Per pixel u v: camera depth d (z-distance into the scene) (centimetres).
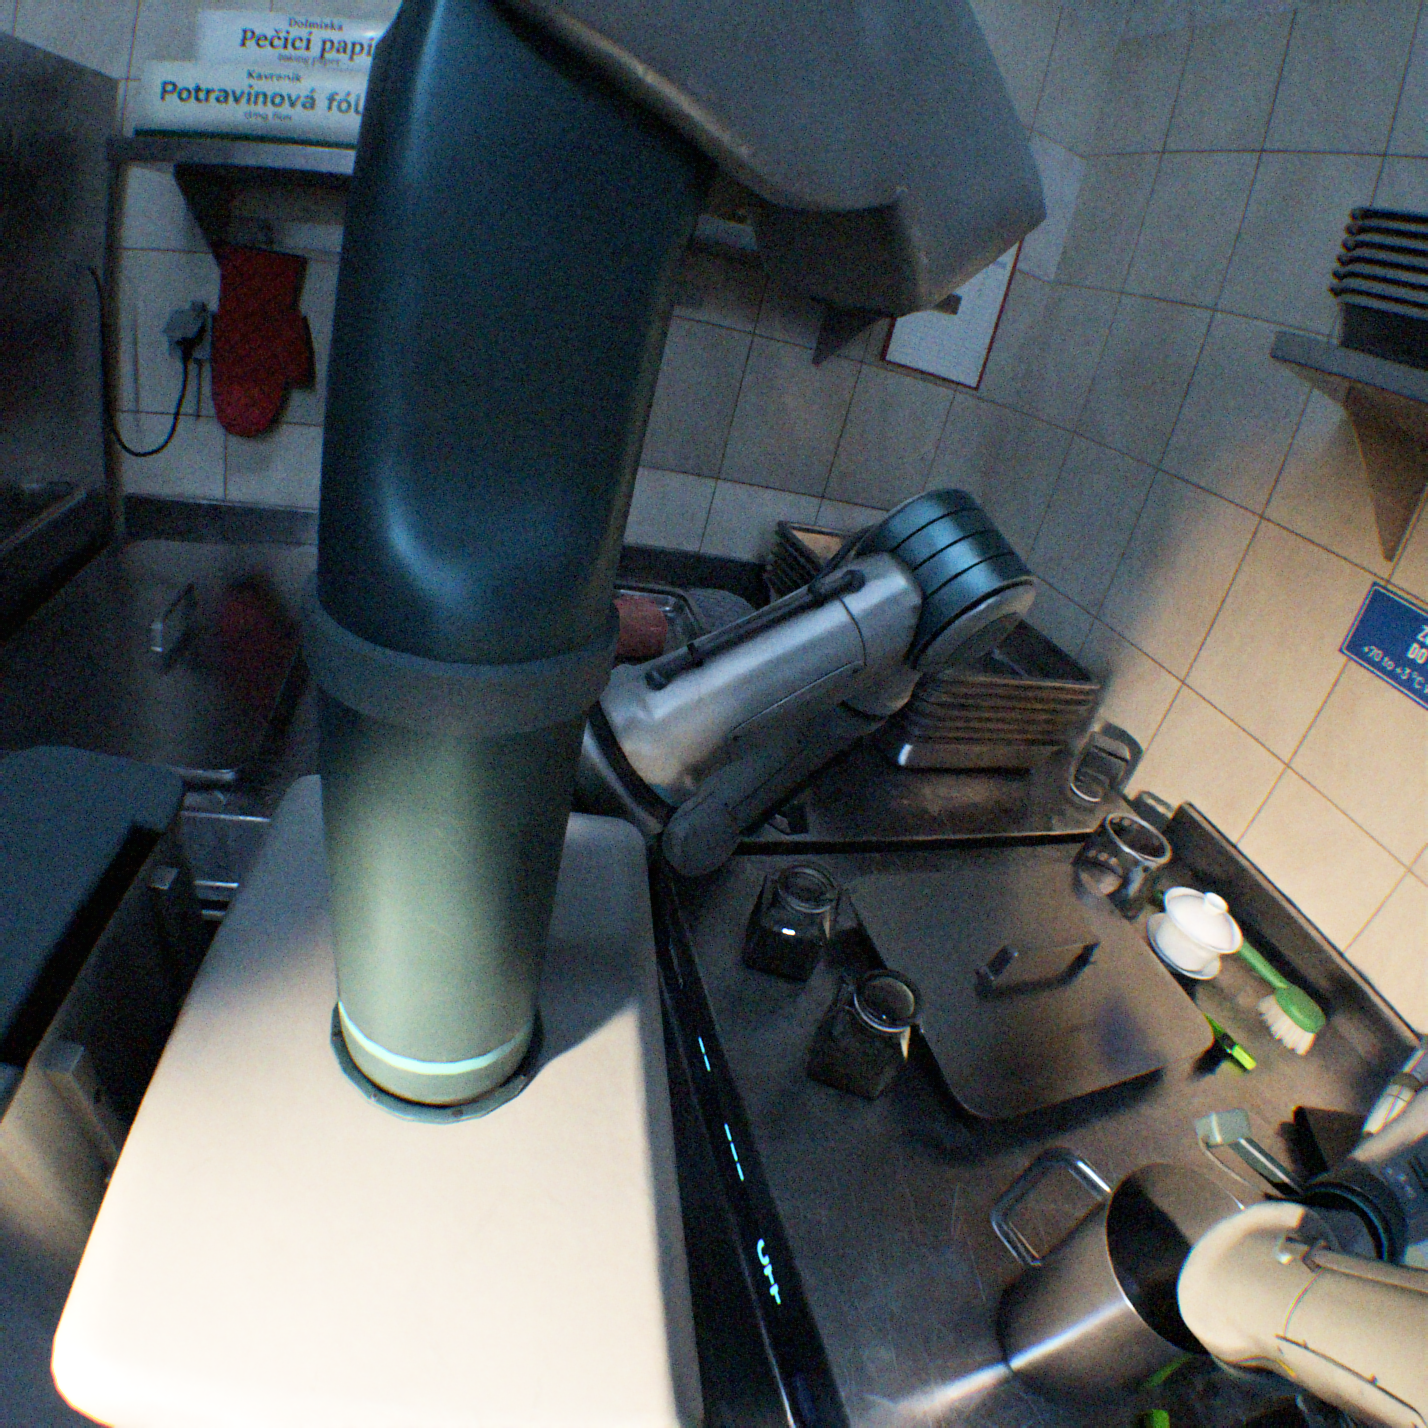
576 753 16.0
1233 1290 21.5
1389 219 45.8
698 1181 57.5
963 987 58.3
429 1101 19.1
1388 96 58.7
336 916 16.8
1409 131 57.3
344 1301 13.9
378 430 11.1
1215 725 92.0
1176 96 92.3
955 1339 35.1
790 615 40.8
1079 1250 32.0
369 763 13.6
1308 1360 15.0
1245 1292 20.6
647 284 11.3
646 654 106.3
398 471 11.5
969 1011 56.0
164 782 25.5
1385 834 65.9
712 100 9.0
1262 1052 60.0
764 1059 53.3
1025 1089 49.4
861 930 66.9
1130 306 107.8
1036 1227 42.7
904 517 41.0
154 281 93.5
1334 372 52.0
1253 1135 50.6
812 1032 56.5
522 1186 18.0
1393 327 47.7
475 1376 13.2
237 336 97.3
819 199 10.3
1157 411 103.6
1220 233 88.7
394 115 8.7
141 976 22.2
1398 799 64.9
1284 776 80.5
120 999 20.1
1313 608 78.0
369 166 9.4
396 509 11.6
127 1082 20.7
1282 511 82.6
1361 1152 26.6
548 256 10.5
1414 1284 12.4
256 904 24.1
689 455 129.7
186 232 91.4
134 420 103.0
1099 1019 57.0
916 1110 51.0
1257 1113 52.9
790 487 137.0
